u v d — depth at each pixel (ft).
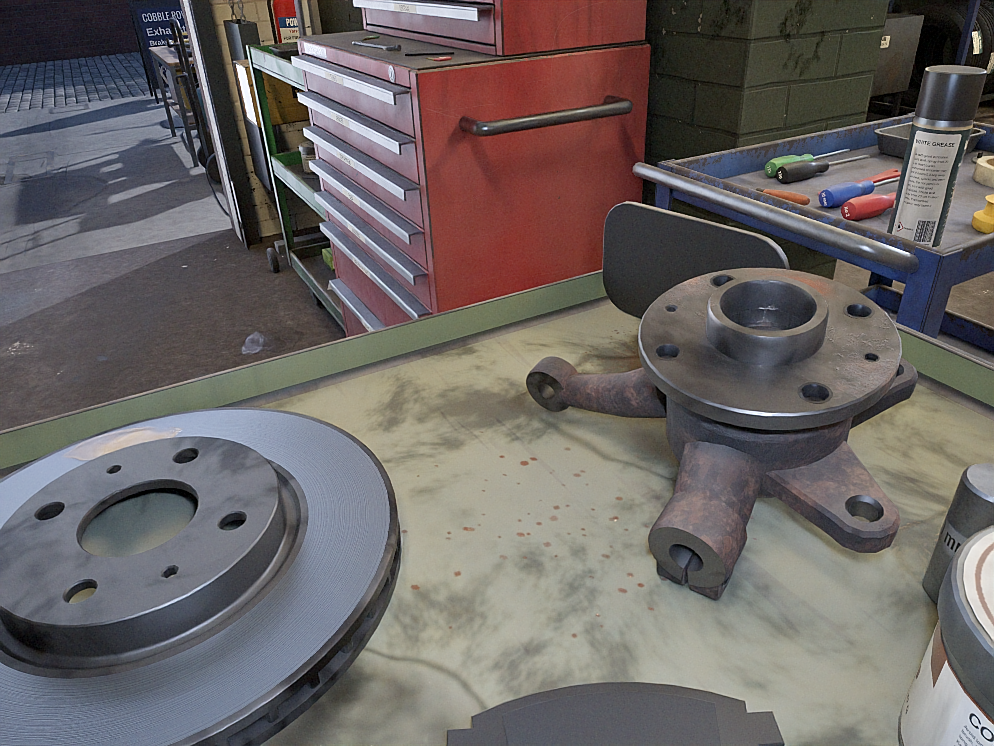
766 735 0.900
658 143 4.619
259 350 7.812
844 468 1.138
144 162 15.449
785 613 1.129
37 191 13.819
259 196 10.696
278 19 9.415
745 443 1.133
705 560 1.085
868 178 3.503
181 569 1.079
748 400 1.051
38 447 1.522
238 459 1.312
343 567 1.154
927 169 2.472
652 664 1.059
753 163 3.686
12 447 1.496
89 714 0.941
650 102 4.577
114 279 9.748
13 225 12.028
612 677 1.043
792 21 3.842
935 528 1.274
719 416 1.063
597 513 1.346
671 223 1.821
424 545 1.291
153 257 10.414
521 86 3.818
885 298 4.721
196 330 8.296
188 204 12.616
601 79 4.034
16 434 1.488
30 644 1.041
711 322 1.145
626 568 1.225
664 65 4.374
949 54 16.921
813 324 1.086
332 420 1.648
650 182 4.796
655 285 1.936
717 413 1.061
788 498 1.139
